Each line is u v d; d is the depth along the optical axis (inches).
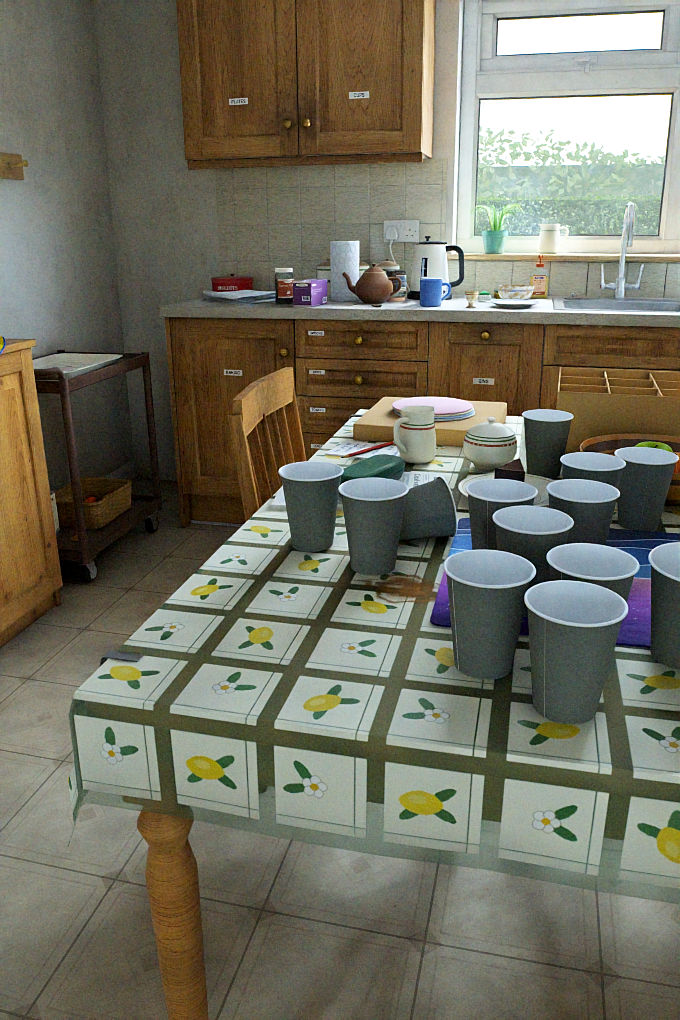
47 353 124.32
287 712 28.74
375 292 114.86
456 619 30.32
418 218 127.10
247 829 63.99
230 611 36.61
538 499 50.43
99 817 65.35
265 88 114.67
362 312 109.51
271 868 59.98
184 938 35.05
